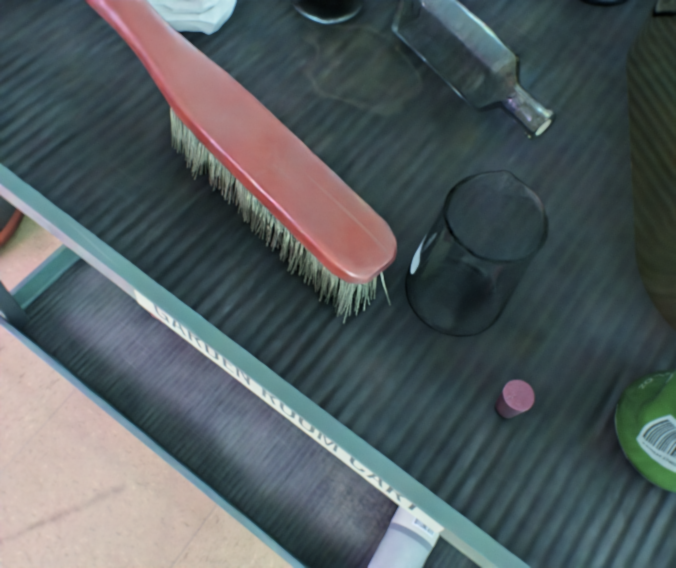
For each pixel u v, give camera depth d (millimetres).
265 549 1096
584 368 401
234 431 988
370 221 358
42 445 1132
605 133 480
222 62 475
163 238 411
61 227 365
